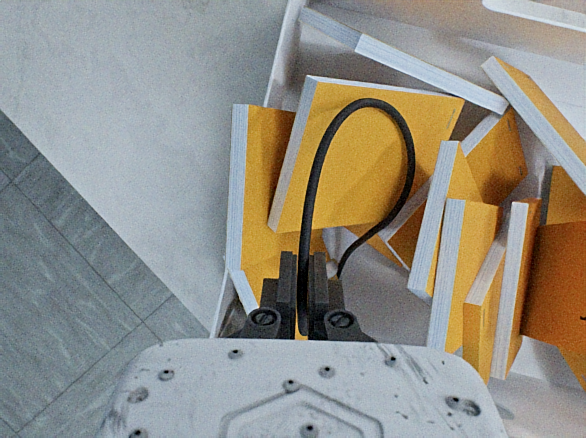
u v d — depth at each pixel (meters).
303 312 0.216
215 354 0.135
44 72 0.403
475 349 0.288
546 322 0.342
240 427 0.113
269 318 0.173
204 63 0.394
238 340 0.140
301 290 0.210
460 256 0.256
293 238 0.314
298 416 0.117
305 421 0.115
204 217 0.411
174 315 1.164
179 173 0.407
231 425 0.113
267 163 0.267
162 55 0.395
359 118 0.260
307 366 0.130
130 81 0.399
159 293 1.159
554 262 0.347
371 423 0.114
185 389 0.124
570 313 0.317
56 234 1.155
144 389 0.126
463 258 0.263
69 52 0.399
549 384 0.401
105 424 0.117
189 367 0.131
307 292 0.212
